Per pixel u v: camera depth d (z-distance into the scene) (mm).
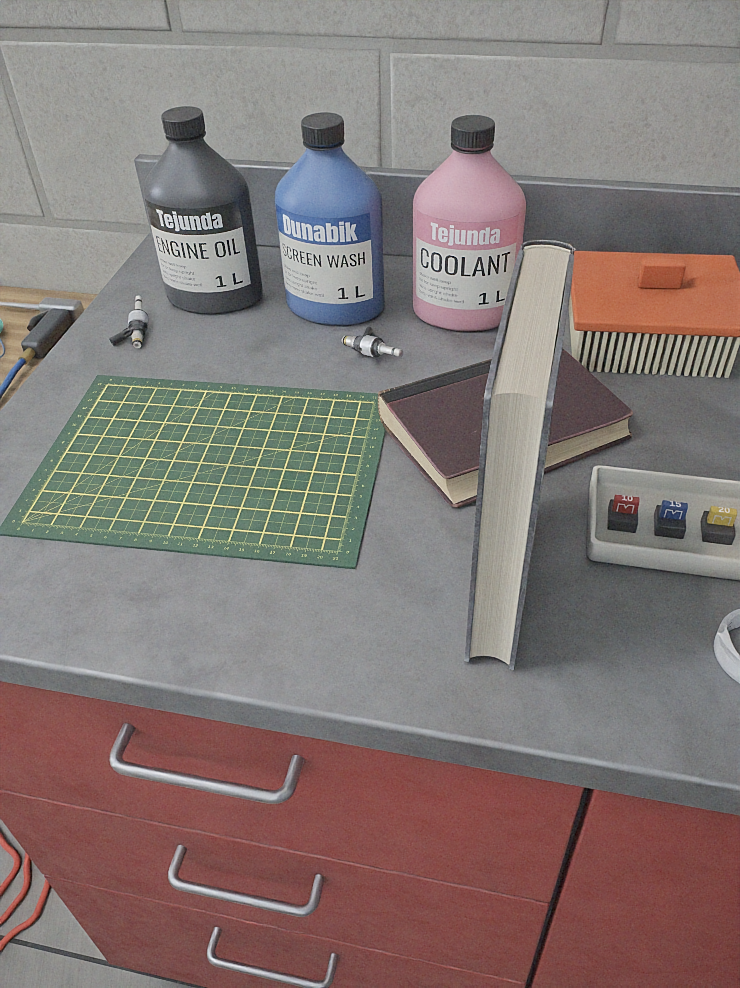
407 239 989
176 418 795
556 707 563
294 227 835
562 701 566
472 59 860
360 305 885
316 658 598
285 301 943
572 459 732
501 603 546
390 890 790
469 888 749
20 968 1291
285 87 919
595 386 766
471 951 855
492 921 788
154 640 615
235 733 641
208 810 753
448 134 916
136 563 670
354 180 809
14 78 979
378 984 997
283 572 657
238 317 923
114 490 727
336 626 618
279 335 895
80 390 837
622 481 702
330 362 856
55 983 1274
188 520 698
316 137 782
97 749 715
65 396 831
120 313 938
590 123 877
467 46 853
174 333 905
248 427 782
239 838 783
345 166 805
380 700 572
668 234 918
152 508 710
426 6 835
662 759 534
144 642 614
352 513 697
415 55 869
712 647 593
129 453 762
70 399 827
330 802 688
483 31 839
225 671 593
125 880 935
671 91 840
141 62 934
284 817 728
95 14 909
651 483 697
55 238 1121
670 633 603
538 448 446
